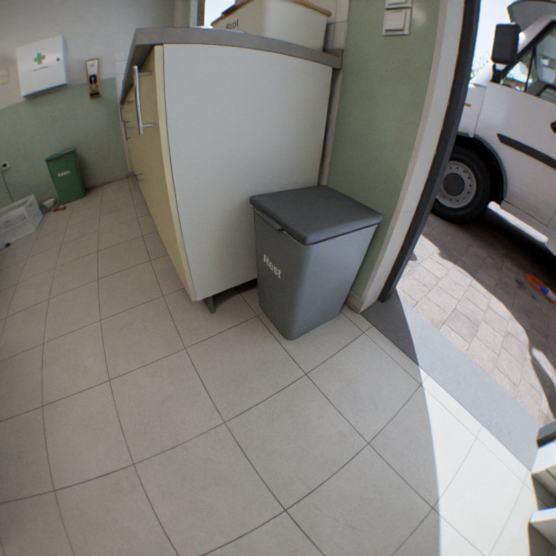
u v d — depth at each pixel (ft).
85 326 2.498
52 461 1.177
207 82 1.355
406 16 1.050
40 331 2.275
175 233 2.002
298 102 1.868
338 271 2.219
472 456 1.482
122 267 3.482
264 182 2.236
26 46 2.268
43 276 3.114
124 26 3.937
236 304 3.072
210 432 1.802
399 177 1.935
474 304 3.293
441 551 0.811
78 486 1.102
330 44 1.754
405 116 1.613
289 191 2.292
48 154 5.012
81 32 3.266
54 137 4.850
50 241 4.008
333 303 2.648
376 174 2.132
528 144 3.163
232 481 1.474
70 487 1.063
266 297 2.698
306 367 2.421
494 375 2.211
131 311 2.803
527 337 2.666
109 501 1.101
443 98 1.425
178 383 2.147
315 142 2.275
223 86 1.438
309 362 2.472
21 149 4.242
